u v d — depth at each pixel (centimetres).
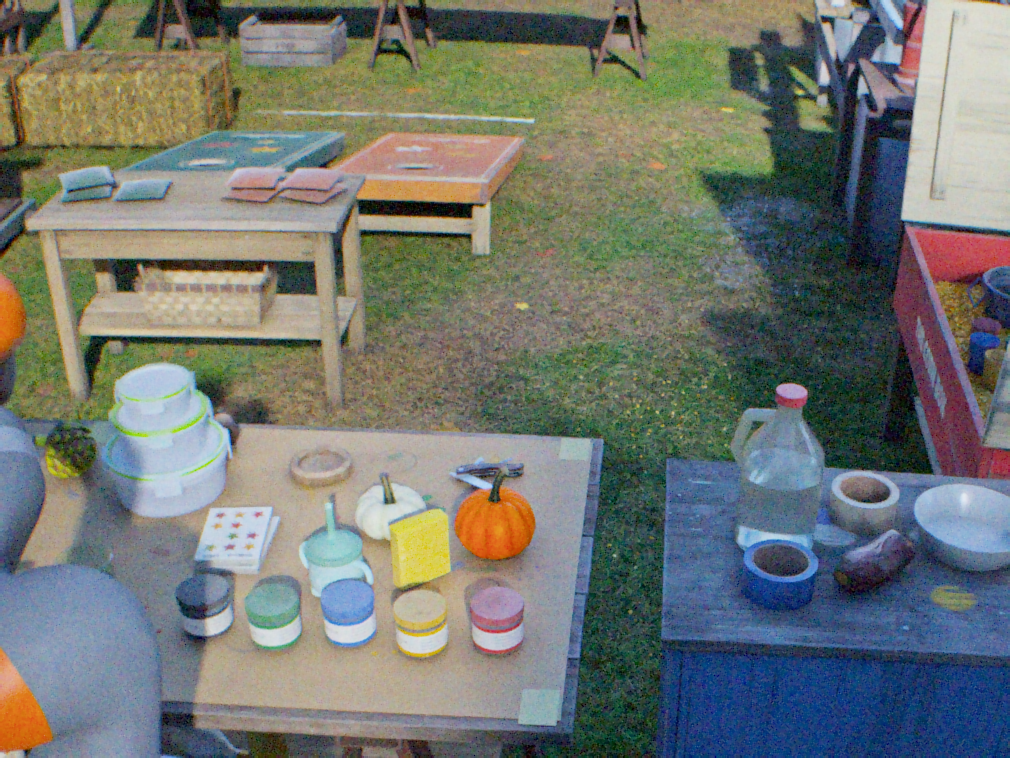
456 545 202.6
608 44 657.5
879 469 374.7
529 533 198.8
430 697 175.4
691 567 190.0
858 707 187.1
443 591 193.4
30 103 523.7
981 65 333.8
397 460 220.0
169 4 756.4
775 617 182.8
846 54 666.1
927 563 196.5
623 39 656.2
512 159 516.5
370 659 180.2
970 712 188.6
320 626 184.6
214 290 356.1
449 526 206.3
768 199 538.5
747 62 709.1
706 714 186.8
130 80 519.6
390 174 448.0
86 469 208.4
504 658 183.1
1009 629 185.9
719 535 196.9
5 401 169.9
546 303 441.3
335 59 661.4
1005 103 339.1
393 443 224.1
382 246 469.1
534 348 413.6
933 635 183.1
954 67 332.2
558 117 605.3
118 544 195.1
